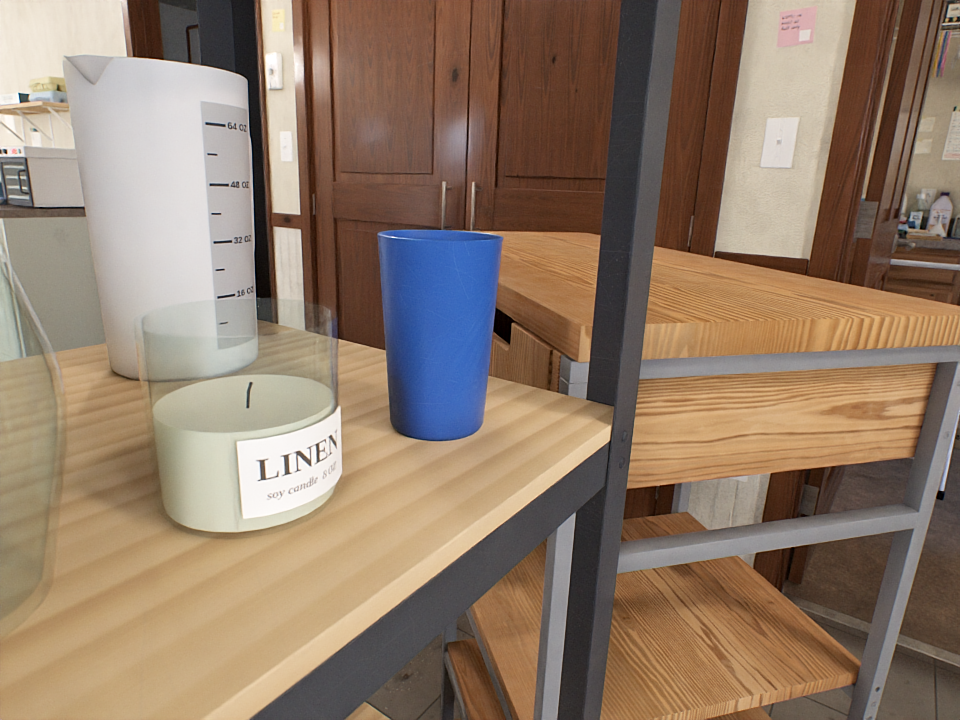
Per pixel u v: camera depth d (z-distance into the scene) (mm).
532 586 983
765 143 1463
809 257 1462
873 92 1325
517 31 1786
